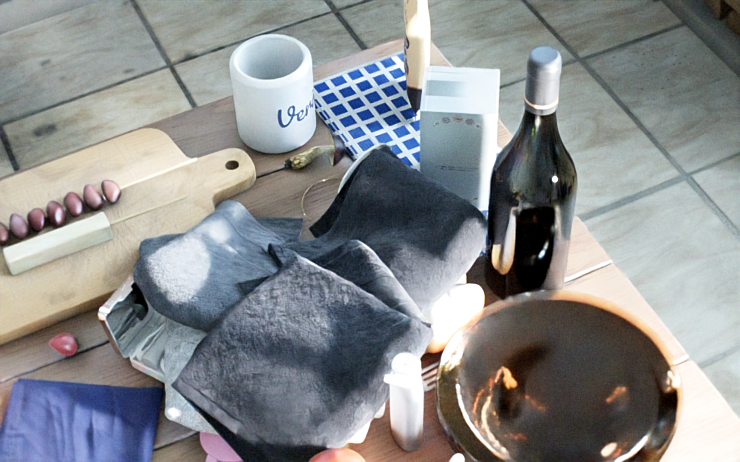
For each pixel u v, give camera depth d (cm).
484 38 274.9
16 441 119.7
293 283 121.3
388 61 154.8
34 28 281.9
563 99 261.6
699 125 256.0
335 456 112.0
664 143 252.8
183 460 118.8
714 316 223.7
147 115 261.4
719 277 229.6
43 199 139.2
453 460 113.2
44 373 125.7
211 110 150.4
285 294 120.4
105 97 265.5
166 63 272.6
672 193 243.7
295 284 121.2
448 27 277.5
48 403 122.7
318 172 143.3
